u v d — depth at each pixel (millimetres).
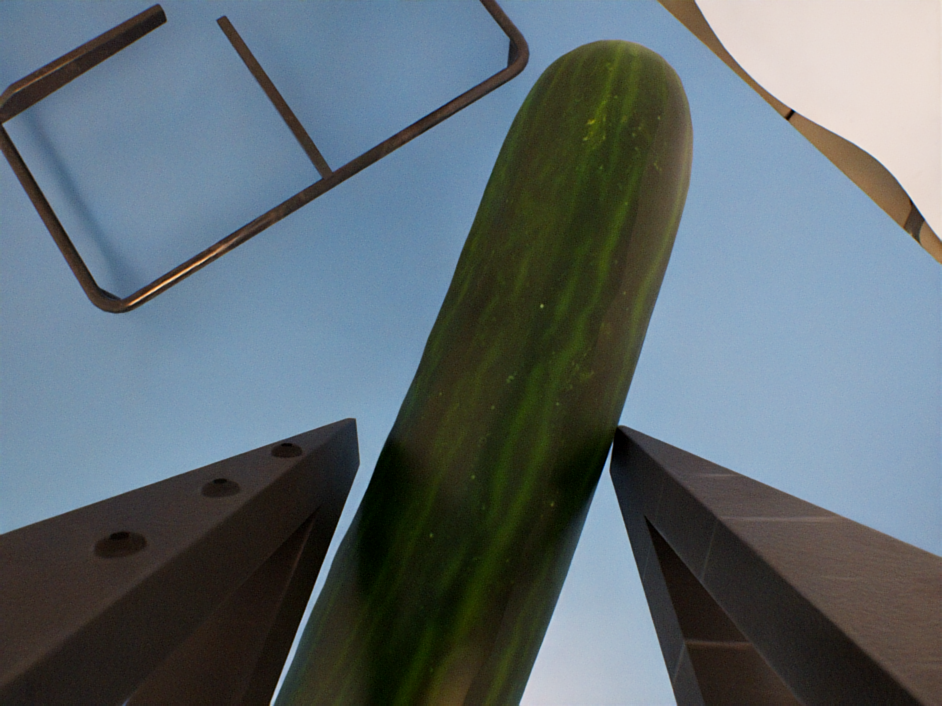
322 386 327
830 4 301
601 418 93
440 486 90
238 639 76
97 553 54
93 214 341
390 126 356
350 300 337
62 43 360
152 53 360
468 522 87
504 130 358
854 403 335
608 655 307
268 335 332
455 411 93
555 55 368
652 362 336
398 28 368
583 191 93
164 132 351
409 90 361
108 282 334
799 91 353
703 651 76
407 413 101
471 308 98
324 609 96
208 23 365
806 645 51
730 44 368
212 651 75
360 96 359
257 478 75
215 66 360
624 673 306
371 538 94
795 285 346
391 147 319
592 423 91
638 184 92
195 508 66
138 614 51
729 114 365
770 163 360
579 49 104
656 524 86
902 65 302
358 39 366
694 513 73
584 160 93
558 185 95
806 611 51
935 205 346
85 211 341
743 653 75
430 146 355
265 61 361
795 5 316
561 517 91
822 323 343
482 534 87
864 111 340
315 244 342
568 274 91
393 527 92
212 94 356
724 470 82
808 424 332
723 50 556
